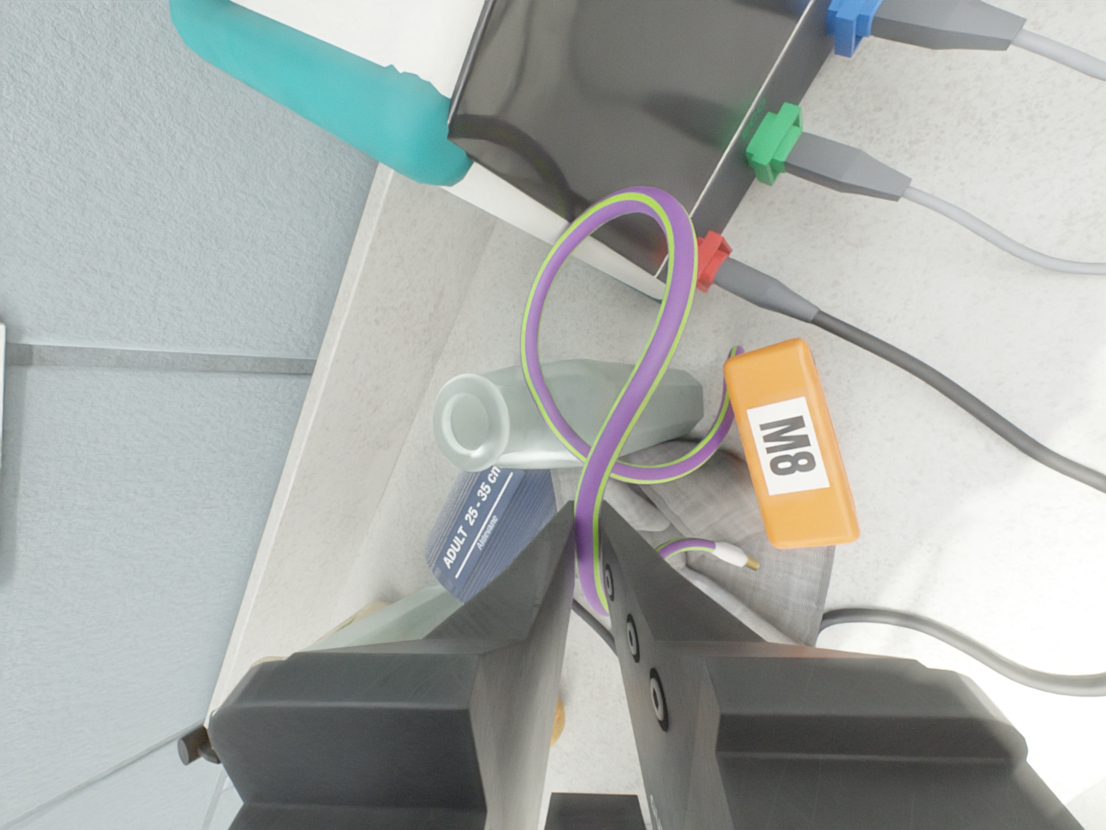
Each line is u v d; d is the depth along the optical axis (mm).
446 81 94
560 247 150
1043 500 205
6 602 273
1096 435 195
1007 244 190
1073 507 200
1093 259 192
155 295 239
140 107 197
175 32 192
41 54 171
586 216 141
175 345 260
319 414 331
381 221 281
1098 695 196
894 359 208
